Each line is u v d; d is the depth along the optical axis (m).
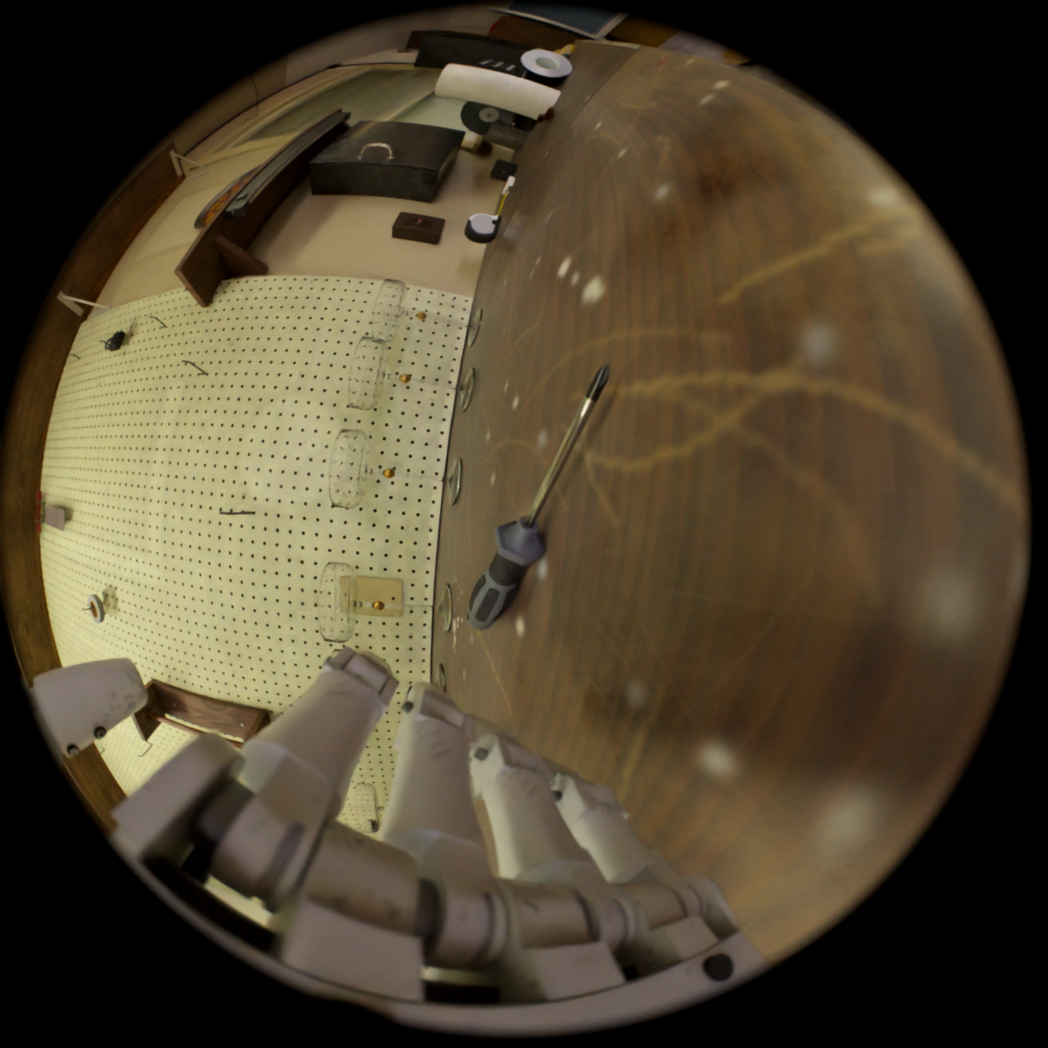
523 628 0.164
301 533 0.430
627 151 0.077
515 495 0.195
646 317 0.088
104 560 0.217
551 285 0.169
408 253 0.481
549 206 0.183
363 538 0.472
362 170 0.322
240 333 0.346
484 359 0.336
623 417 0.101
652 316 0.085
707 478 0.068
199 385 0.323
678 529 0.076
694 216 0.057
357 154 0.280
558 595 0.133
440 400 0.511
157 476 0.296
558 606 0.132
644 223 0.081
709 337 0.064
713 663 0.059
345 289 0.421
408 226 0.440
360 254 0.441
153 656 0.275
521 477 0.188
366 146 0.258
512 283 0.263
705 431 0.068
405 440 0.492
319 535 0.442
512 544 0.142
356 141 0.264
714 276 0.058
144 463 0.277
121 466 0.242
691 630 0.067
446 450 0.520
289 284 0.372
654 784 0.063
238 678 0.370
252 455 0.387
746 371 0.055
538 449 0.168
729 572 0.059
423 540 0.511
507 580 0.159
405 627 0.502
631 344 0.097
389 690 0.050
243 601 0.385
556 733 0.117
